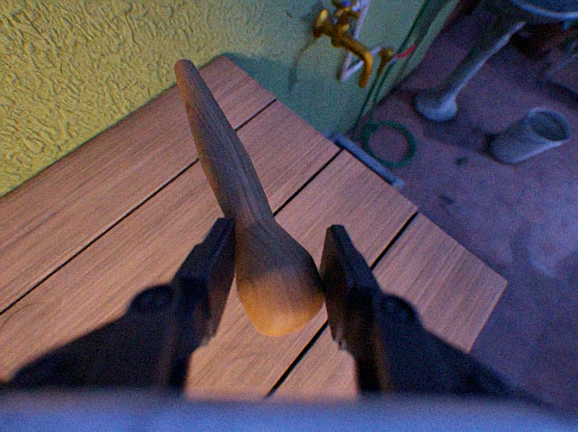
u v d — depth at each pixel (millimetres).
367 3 526
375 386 59
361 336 60
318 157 298
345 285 66
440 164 1299
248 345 225
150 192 275
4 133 240
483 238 1160
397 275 251
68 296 234
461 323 237
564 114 1450
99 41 246
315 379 217
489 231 1174
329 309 83
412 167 1287
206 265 64
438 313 239
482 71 1555
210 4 304
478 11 1770
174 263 248
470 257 260
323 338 228
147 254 251
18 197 268
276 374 217
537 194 1253
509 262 1123
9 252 247
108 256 249
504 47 1642
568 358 991
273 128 311
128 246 253
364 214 274
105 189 274
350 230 267
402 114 1411
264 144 303
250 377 216
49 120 261
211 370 217
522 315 1044
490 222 1190
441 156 1317
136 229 260
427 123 1394
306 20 460
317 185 285
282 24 420
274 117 318
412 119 1400
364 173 293
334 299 77
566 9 836
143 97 323
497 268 1112
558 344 1008
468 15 1751
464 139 1362
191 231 261
